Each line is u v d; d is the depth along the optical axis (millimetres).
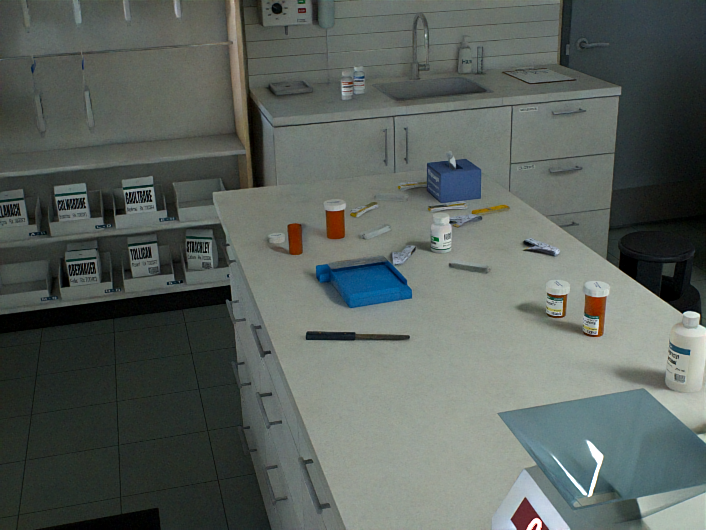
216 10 4012
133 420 3296
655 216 4973
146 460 3058
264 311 1941
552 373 1654
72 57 3933
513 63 4453
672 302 3557
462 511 1297
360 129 3738
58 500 2870
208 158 4240
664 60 4649
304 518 1860
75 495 2891
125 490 2907
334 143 3732
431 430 1493
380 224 2423
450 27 4309
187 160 4219
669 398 1561
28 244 3857
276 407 2083
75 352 3807
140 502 2846
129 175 4177
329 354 1750
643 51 4602
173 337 3907
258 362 2332
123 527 2718
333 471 1396
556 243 2253
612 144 4056
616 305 1911
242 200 2652
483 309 1914
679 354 1556
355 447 1455
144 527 2714
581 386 1608
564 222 4138
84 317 4066
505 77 4228
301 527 1929
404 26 4252
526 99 3862
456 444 1453
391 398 1591
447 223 2202
